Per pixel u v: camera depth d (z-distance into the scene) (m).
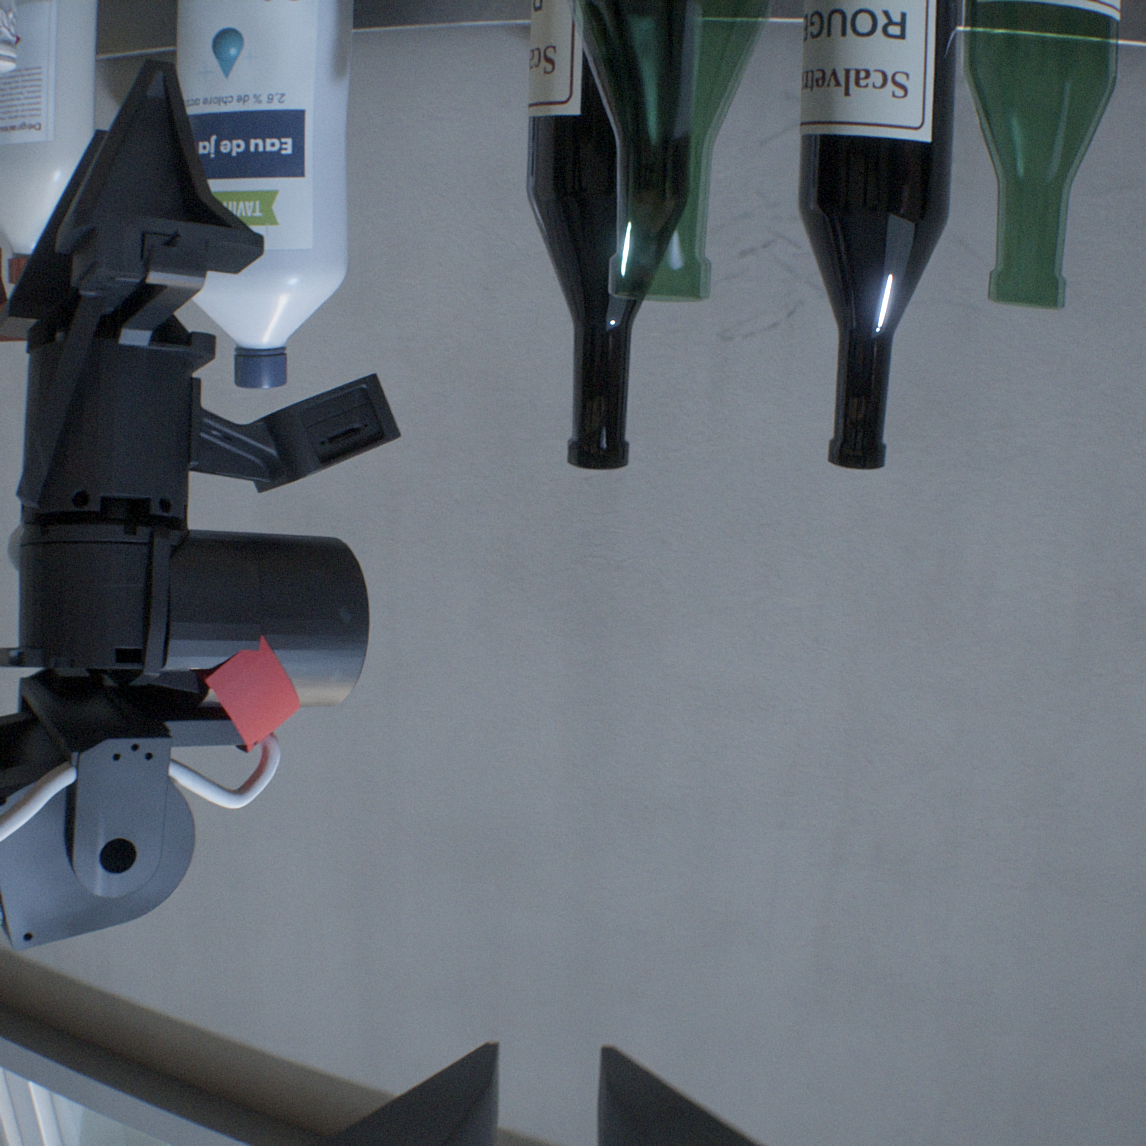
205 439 0.427
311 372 0.877
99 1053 1.170
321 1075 1.064
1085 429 0.695
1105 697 0.730
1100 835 0.752
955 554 0.744
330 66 0.695
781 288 0.741
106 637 0.378
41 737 0.408
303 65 0.679
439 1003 0.987
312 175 0.702
